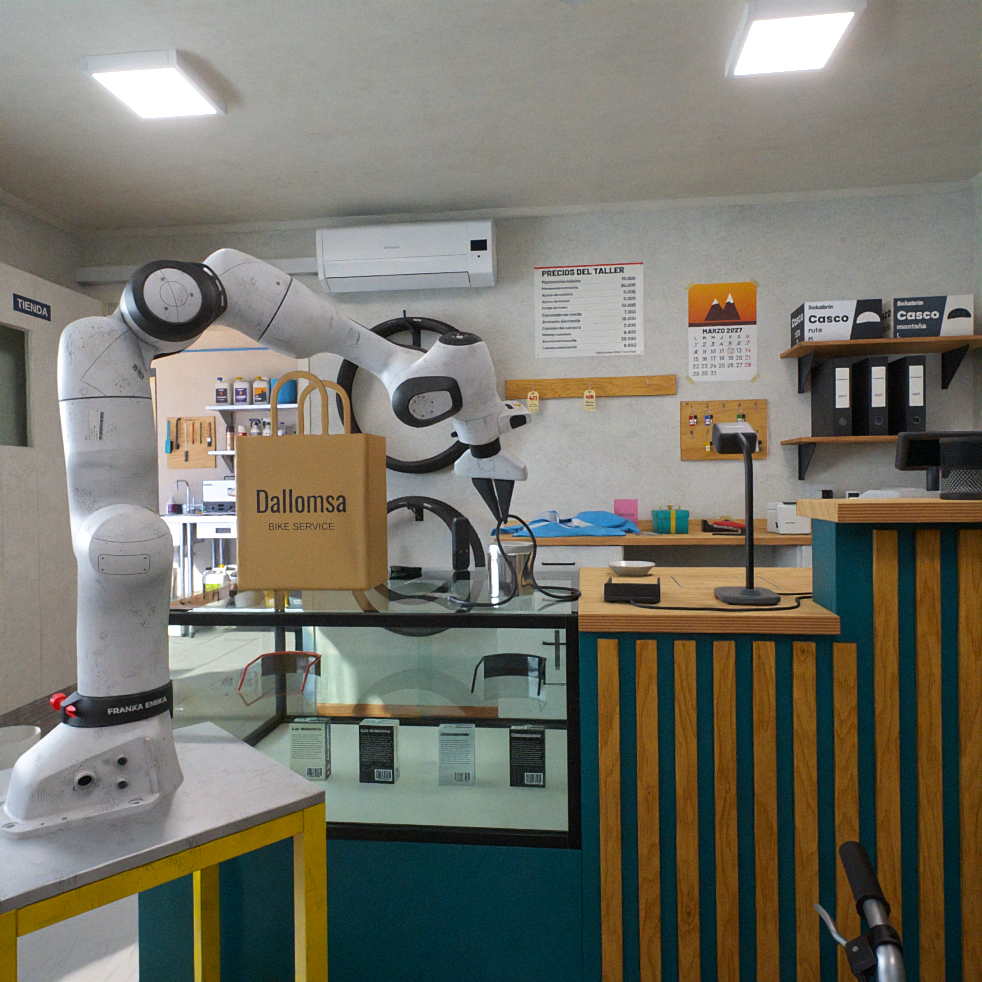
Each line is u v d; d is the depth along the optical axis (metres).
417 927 1.271
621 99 2.459
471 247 3.260
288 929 1.297
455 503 3.500
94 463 0.953
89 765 0.928
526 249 3.440
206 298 0.963
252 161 2.894
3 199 3.181
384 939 1.278
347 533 1.517
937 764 1.159
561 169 3.001
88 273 3.624
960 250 3.228
